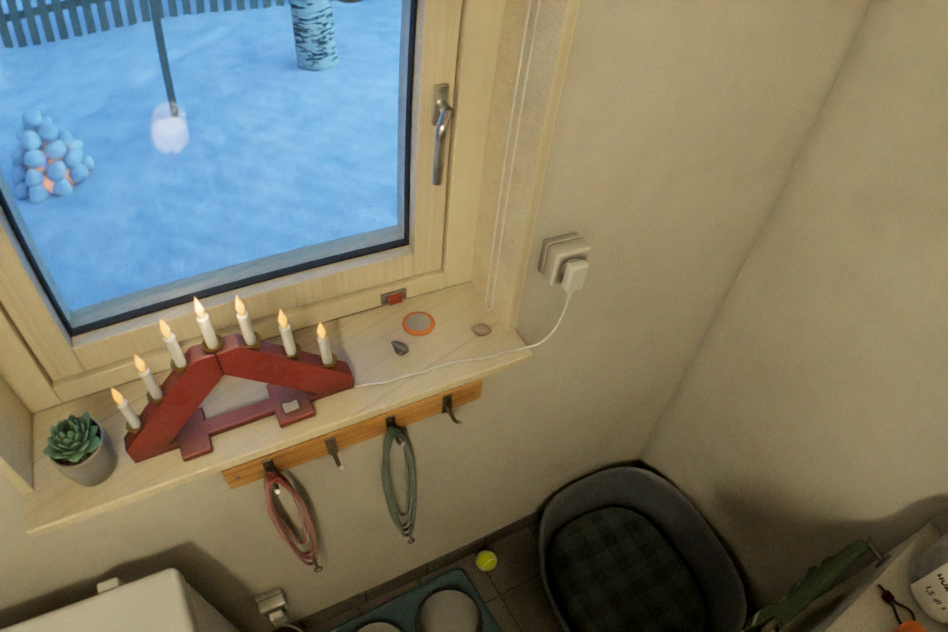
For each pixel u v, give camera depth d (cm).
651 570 177.0
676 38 73.4
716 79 83.8
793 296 126.8
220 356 65.4
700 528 175.4
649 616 166.5
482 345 96.6
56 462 59.0
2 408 58.8
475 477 138.1
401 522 133.5
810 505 140.0
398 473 115.9
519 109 74.6
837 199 109.8
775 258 127.9
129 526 79.1
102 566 81.3
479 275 102.2
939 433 104.6
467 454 127.0
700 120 89.0
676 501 181.1
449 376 90.8
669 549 182.0
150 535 83.7
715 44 78.1
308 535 113.4
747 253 133.3
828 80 100.0
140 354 75.8
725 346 150.2
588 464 176.9
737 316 143.4
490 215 91.3
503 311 98.0
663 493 183.7
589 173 84.1
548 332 109.5
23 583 71.6
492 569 173.9
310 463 96.2
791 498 145.1
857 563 131.2
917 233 97.7
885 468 117.9
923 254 97.9
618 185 89.8
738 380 149.8
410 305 99.3
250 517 97.0
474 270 103.4
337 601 147.8
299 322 89.4
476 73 75.5
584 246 89.7
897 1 85.5
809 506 140.4
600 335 121.8
